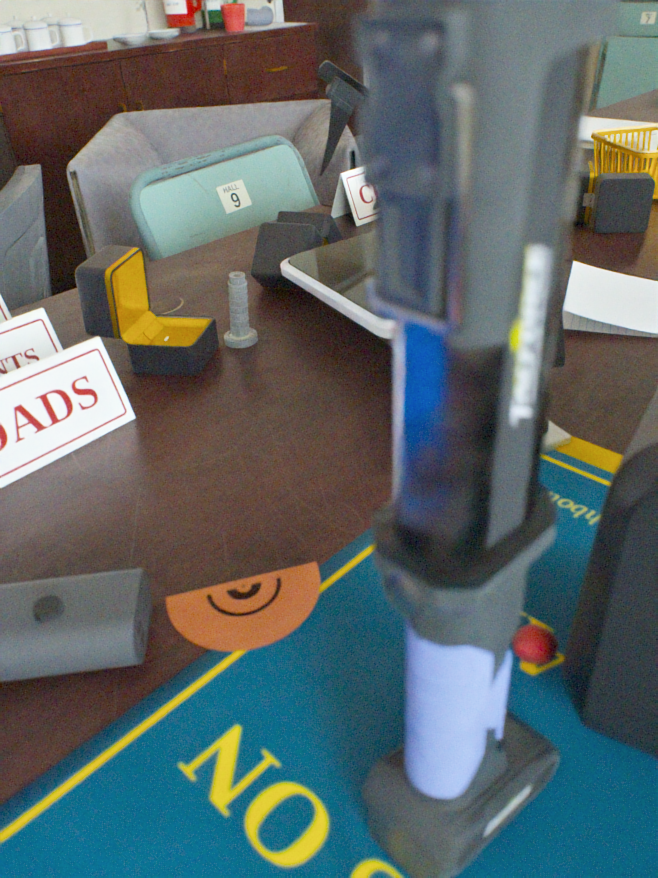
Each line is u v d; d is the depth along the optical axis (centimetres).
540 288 19.4
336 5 388.5
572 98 17.3
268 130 218.9
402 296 18.1
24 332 68.6
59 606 41.7
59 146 260.9
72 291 93.2
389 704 39.6
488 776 31.3
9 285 112.2
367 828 34.0
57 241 272.6
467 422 19.8
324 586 47.3
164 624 45.3
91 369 63.2
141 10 312.7
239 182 140.0
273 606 45.7
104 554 51.0
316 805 35.1
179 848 33.6
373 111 16.2
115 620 41.3
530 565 48.0
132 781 36.5
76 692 41.3
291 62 322.3
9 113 244.9
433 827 29.7
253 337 77.4
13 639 40.6
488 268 16.9
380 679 41.0
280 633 44.0
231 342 77.0
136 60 270.6
